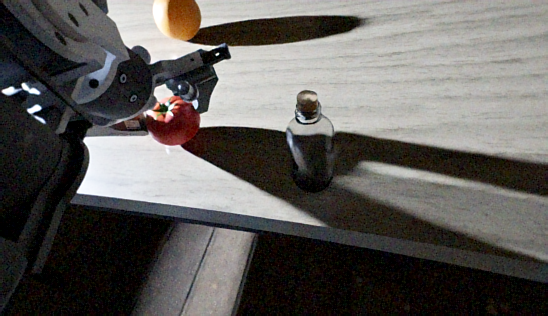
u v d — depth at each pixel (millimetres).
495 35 378
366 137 313
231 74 422
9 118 101
